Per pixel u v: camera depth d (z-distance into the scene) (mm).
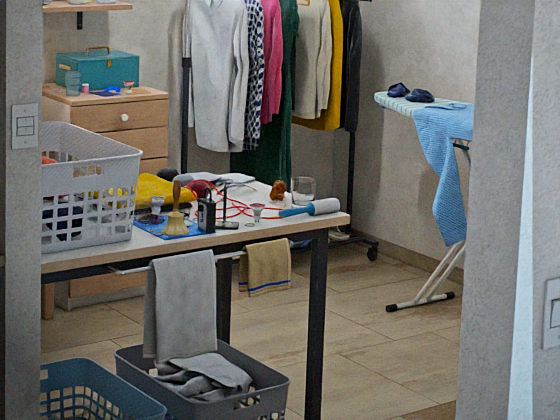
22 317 3625
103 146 4126
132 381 4491
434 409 4877
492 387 2222
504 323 2190
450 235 5524
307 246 6506
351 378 5137
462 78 6250
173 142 6445
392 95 5980
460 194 5518
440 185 5502
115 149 4070
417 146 6529
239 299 6000
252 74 6095
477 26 6150
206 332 3992
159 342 3891
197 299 3958
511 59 2138
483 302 2225
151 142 5850
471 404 2265
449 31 6298
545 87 2132
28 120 3538
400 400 4946
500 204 2179
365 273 6459
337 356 5359
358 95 6400
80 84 5811
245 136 6149
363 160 6860
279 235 4254
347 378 5135
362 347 5470
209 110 6204
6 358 3615
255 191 4619
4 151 3528
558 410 2274
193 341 3965
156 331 3946
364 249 6860
